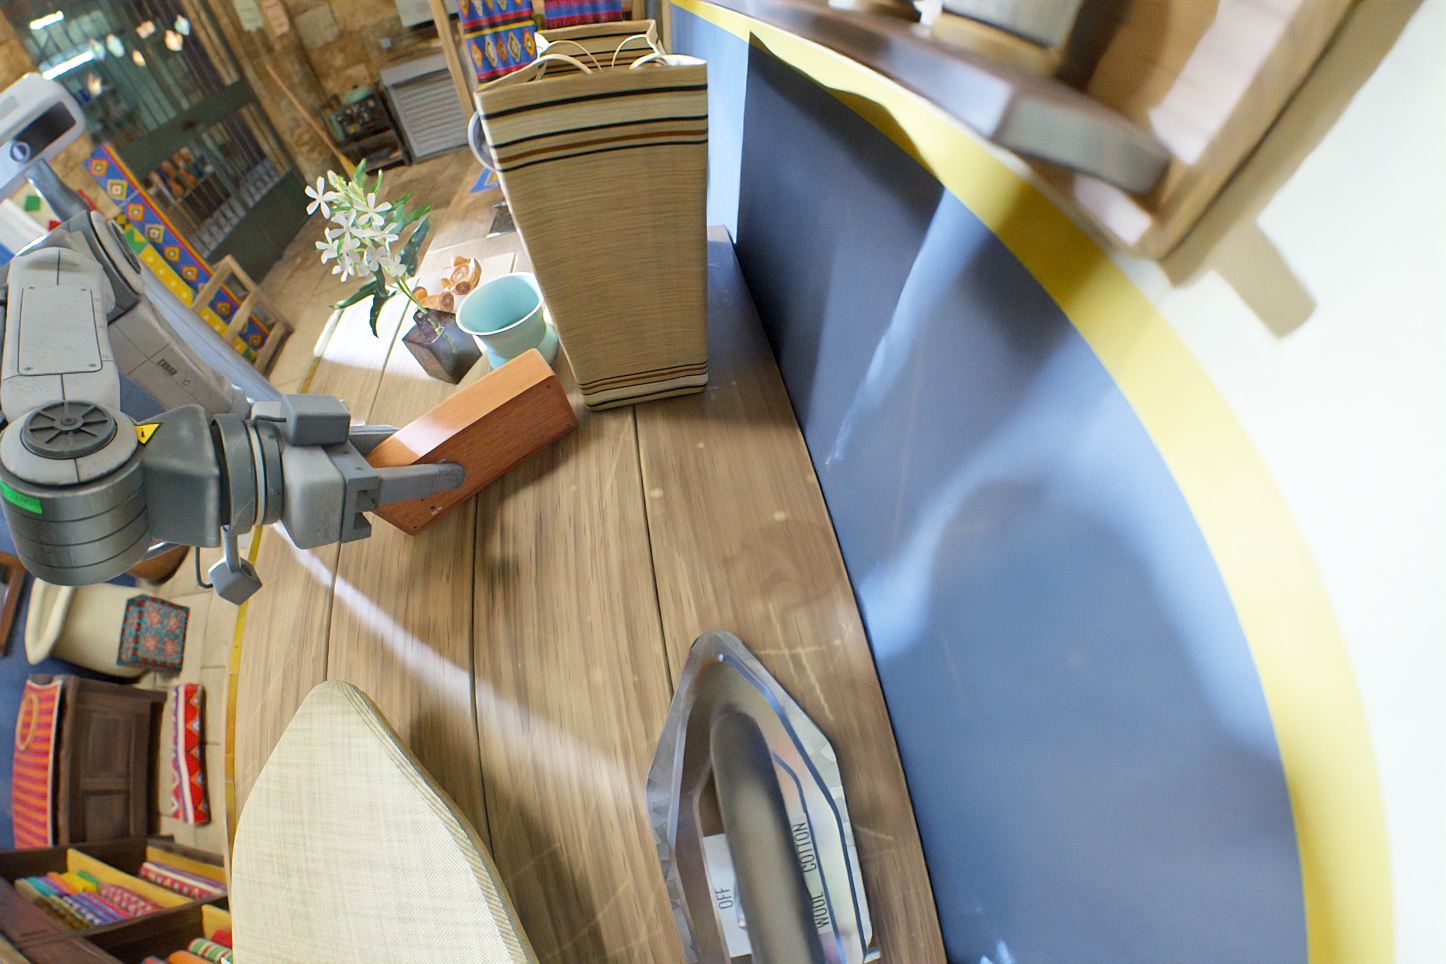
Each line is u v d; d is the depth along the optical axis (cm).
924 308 16.9
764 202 35.1
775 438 36.0
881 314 20.6
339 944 11.3
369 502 20.0
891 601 25.3
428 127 234.4
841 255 23.3
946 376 16.5
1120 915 7.9
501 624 27.5
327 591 26.9
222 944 26.6
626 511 32.1
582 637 27.6
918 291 17.0
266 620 24.9
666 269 25.4
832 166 21.3
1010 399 13.2
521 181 17.3
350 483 18.0
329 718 17.2
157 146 76.8
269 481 15.1
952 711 19.3
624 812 22.7
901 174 15.6
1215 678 6.6
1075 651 11.4
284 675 23.3
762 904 11.0
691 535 31.6
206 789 66.6
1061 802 11.6
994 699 15.9
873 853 22.1
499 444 30.2
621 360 31.6
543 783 23.0
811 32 8.2
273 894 11.5
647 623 28.4
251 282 124.0
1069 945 9.7
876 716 26.3
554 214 19.8
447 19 66.0
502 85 14.9
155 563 85.8
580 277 24.2
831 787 22.8
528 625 27.7
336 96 192.3
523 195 18.0
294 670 23.6
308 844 13.6
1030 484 12.9
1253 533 5.7
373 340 39.8
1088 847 10.0
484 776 22.7
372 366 37.9
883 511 24.7
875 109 15.7
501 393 27.9
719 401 37.5
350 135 213.0
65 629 44.9
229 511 13.6
